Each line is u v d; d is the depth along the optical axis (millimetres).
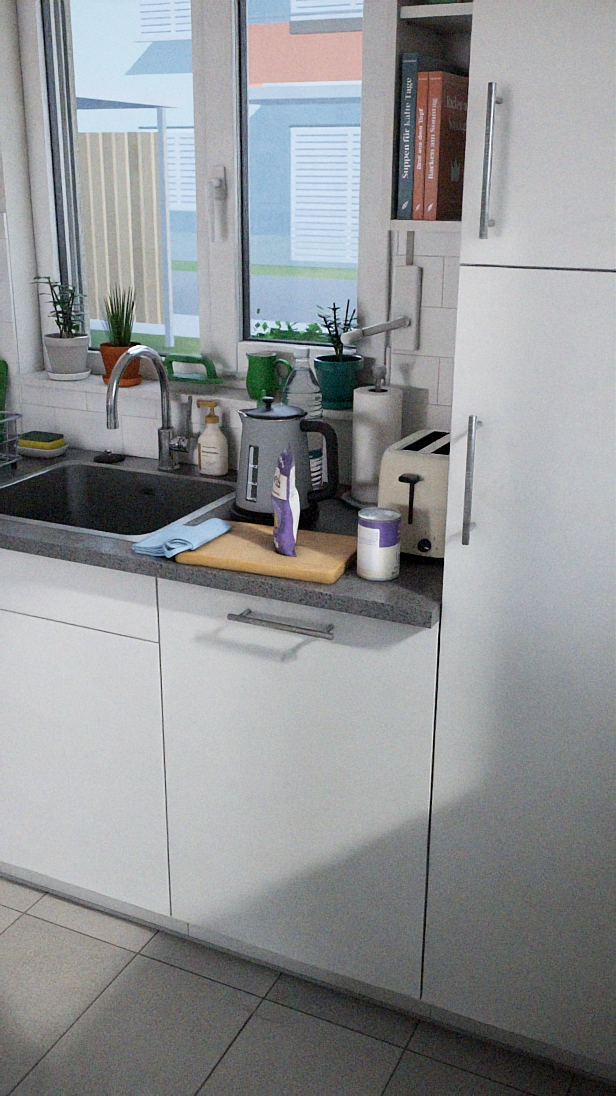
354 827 1942
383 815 1907
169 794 2114
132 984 2175
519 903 1838
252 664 1933
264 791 2008
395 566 1831
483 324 1569
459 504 1669
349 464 2371
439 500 1859
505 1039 2018
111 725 2127
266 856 2053
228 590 1858
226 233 2423
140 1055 2001
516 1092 1927
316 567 1824
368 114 2206
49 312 2721
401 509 1893
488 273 1544
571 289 1501
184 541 1898
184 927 2298
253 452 2063
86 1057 1996
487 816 1815
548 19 1413
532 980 1874
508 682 1723
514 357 1564
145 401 2555
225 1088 1930
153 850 2179
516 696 1725
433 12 1789
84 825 2244
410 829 1891
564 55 1418
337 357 2322
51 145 2601
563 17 1405
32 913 2381
